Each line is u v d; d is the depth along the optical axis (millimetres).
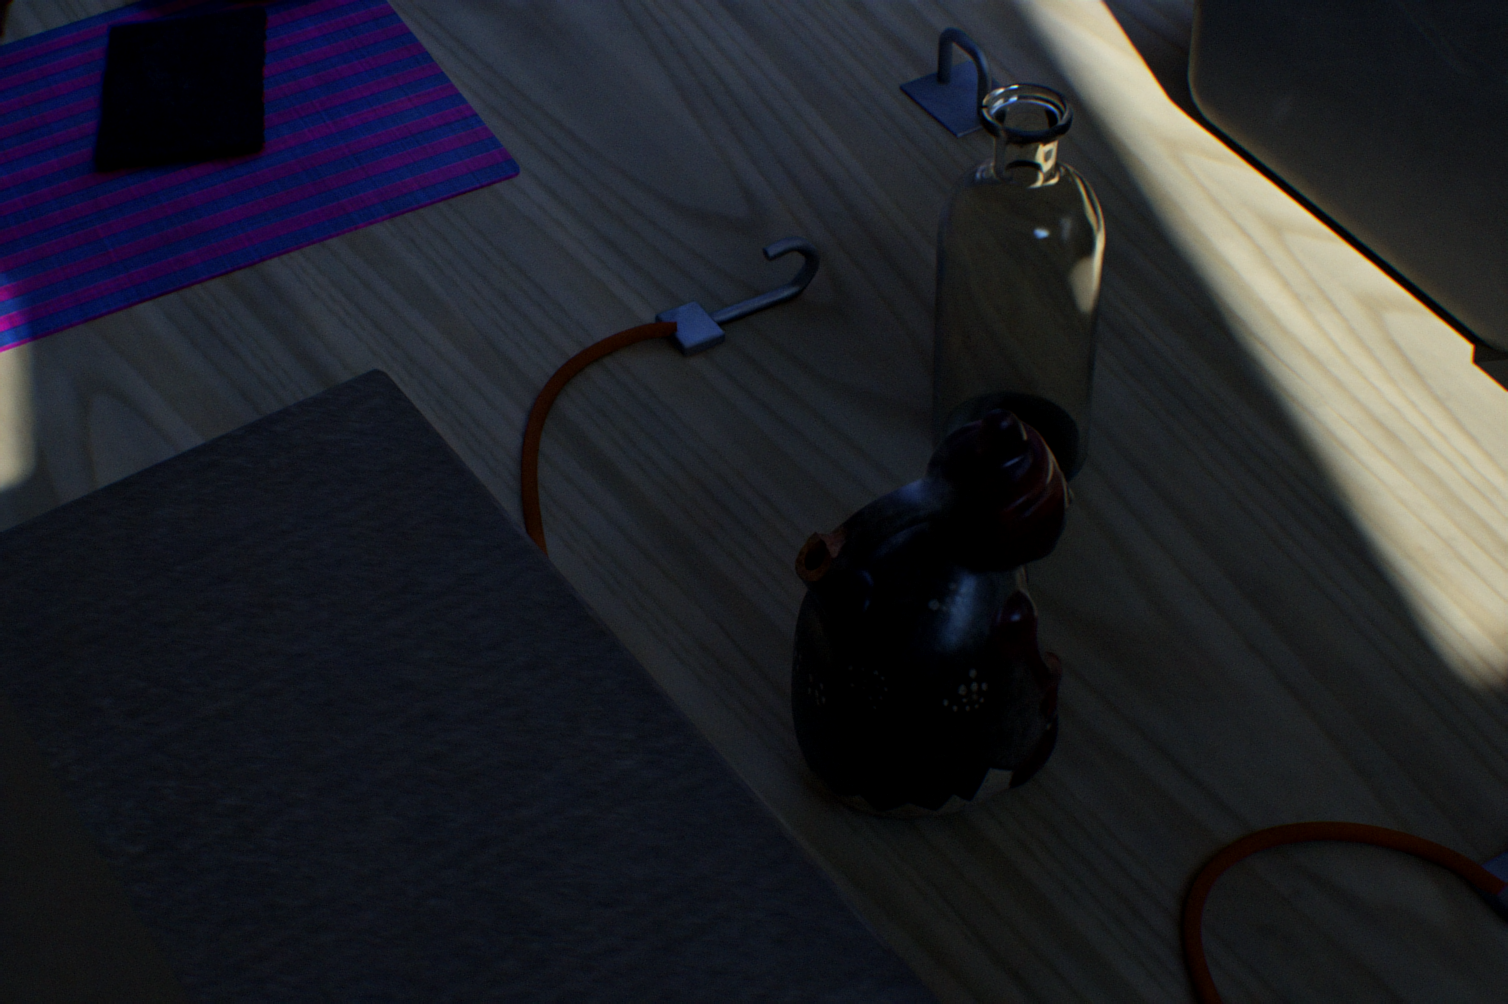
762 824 623
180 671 668
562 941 600
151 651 673
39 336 1335
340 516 708
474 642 671
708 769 637
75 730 654
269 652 672
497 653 668
